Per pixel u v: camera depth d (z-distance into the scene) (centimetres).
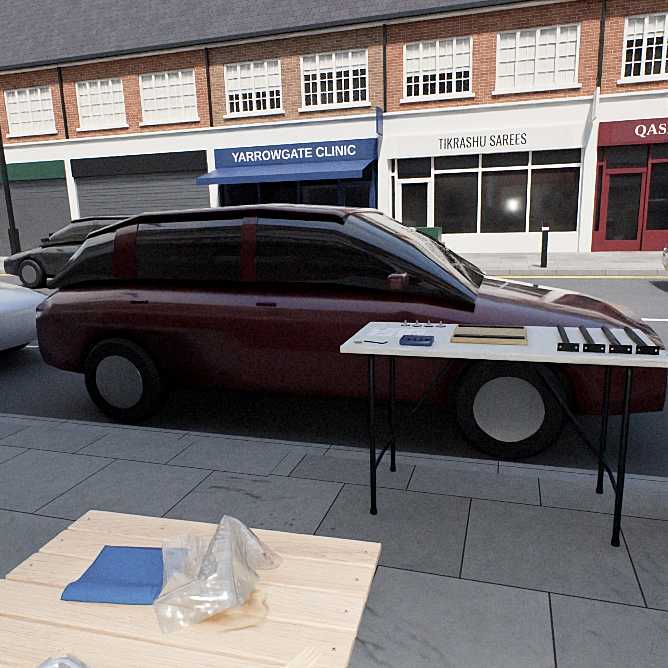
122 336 387.0
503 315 319.0
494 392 314.2
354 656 168.8
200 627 81.3
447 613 185.5
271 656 75.6
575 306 347.5
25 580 93.6
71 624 82.8
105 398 394.6
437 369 320.4
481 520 239.9
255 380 358.3
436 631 177.8
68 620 83.6
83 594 87.3
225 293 368.7
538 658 165.9
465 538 227.2
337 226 346.0
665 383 297.7
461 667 163.5
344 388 341.6
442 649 170.4
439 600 191.8
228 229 367.1
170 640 79.0
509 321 314.1
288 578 91.6
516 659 165.8
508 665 163.7
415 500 258.0
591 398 301.7
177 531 106.3
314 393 349.5
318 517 246.2
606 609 185.0
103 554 98.7
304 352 342.6
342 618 82.2
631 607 185.6
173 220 382.6
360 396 340.8
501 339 225.8
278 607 85.0
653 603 187.1
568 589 195.2
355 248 340.6
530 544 221.8
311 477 283.6
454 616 184.0
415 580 202.5
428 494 263.1
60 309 398.1
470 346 223.5
